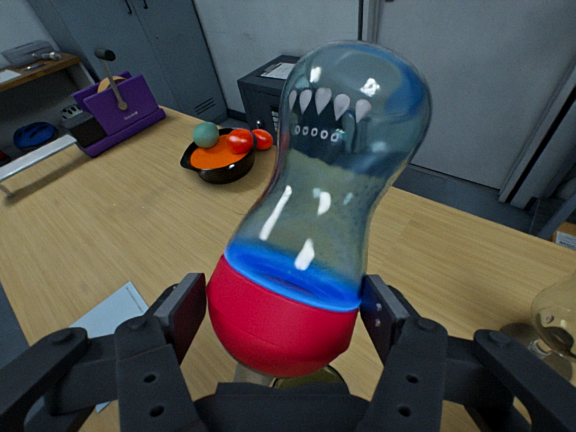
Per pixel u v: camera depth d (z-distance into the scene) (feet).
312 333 0.338
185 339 0.339
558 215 3.283
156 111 2.992
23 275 1.779
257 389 0.210
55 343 0.244
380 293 0.354
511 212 5.000
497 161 5.066
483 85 4.463
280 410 0.190
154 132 2.899
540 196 4.597
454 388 0.262
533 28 3.706
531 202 4.832
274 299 0.335
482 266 1.377
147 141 2.785
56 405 0.245
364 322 0.405
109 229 1.963
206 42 7.563
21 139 5.735
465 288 1.315
